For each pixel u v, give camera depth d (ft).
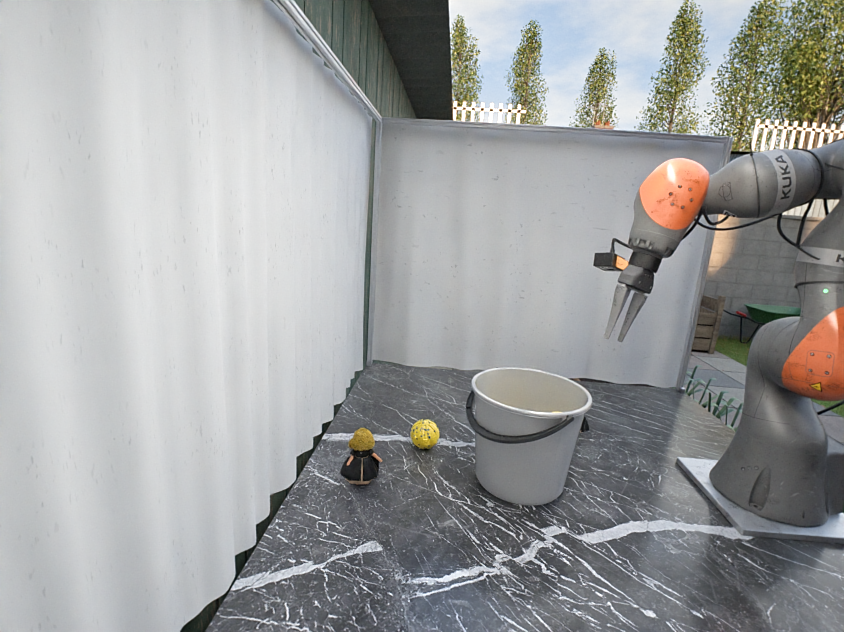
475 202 5.488
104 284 1.373
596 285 5.630
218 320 2.055
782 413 3.131
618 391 5.510
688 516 3.143
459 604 2.316
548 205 5.417
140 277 1.548
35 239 1.158
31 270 1.138
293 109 2.824
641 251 3.055
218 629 2.080
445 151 5.405
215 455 2.104
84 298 1.338
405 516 2.984
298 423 3.572
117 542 1.543
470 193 5.456
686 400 5.342
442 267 5.734
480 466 3.343
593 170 5.303
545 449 3.011
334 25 4.294
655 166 5.206
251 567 2.466
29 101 1.118
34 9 1.105
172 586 1.958
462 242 5.597
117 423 1.475
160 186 1.669
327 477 3.366
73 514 1.346
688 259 5.387
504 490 3.182
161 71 1.606
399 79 8.710
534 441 2.991
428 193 5.504
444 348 5.975
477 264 5.663
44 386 1.200
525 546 2.768
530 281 5.685
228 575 2.305
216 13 1.893
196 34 1.728
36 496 1.204
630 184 5.278
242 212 2.213
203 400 2.000
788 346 2.976
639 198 3.070
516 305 5.770
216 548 2.193
